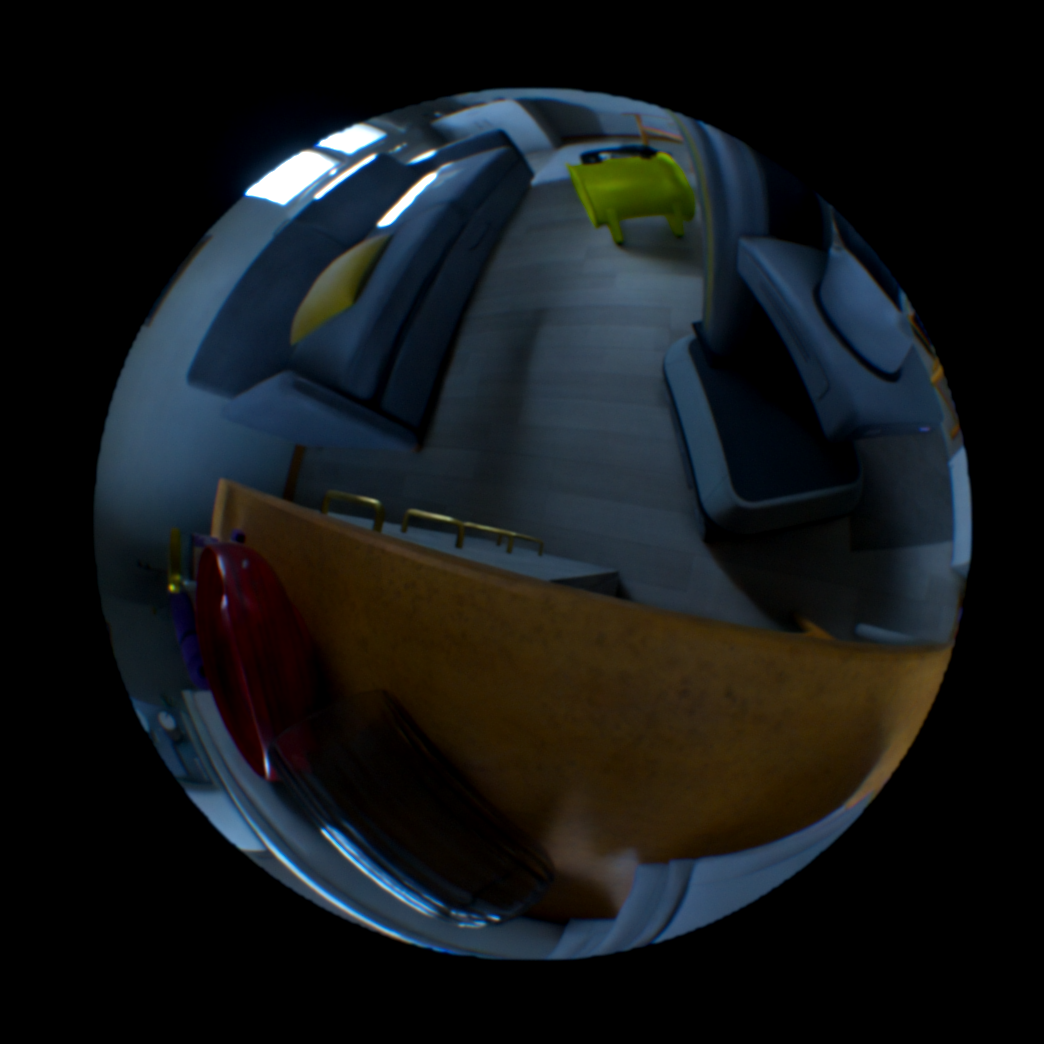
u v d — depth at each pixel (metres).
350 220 0.861
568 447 0.898
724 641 0.081
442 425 1.080
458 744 0.108
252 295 0.672
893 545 0.487
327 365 0.737
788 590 0.633
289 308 0.860
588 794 0.087
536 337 0.988
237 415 0.793
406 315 0.819
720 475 0.525
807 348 0.214
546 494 0.905
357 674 0.132
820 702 0.063
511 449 0.965
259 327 0.774
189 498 0.860
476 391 1.046
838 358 0.177
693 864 0.059
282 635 0.109
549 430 0.926
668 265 0.838
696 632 0.085
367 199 0.852
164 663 0.430
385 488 1.148
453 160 0.899
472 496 0.995
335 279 0.678
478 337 1.083
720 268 0.313
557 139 1.182
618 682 0.091
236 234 0.413
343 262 0.681
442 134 0.988
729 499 0.514
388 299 0.732
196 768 0.062
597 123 0.887
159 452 0.630
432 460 1.075
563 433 0.909
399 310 0.782
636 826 0.078
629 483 0.823
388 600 0.128
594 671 0.094
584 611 0.098
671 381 0.624
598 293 0.924
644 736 0.085
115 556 0.336
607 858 0.077
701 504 0.592
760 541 0.679
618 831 0.079
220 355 0.665
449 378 1.103
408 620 0.122
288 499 1.426
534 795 0.094
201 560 0.126
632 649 0.091
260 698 0.085
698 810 0.071
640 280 0.872
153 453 0.591
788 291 0.200
